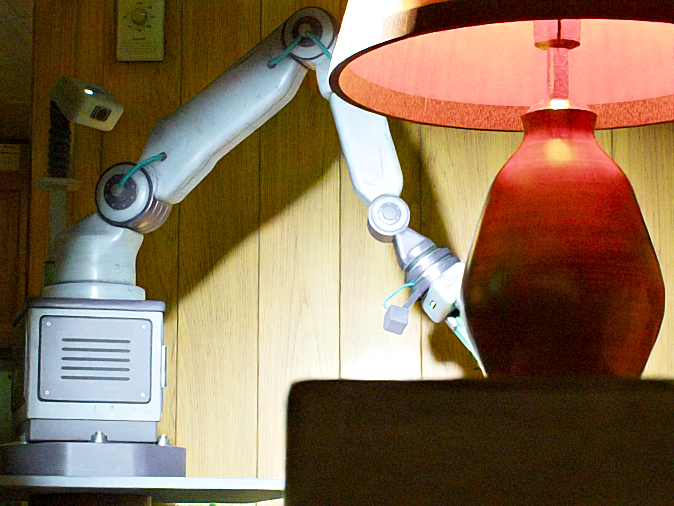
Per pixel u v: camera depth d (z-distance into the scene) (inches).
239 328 124.81
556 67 54.44
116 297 90.42
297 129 126.85
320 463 10.07
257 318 124.88
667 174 125.00
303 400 10.13
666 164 125.12
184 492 86.85
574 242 51.21
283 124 126.96
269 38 90.85
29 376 87.28
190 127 91.36
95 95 109.85
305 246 125.50
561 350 51.03
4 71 291.74
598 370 51.25
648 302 51.69
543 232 51.46
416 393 10.11
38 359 87.49
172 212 126.36
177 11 128.66
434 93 60.10
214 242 125.86
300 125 126.89
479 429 10.05
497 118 60.73
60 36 128.17
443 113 60.11
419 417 10.08
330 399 10.12
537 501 9.97
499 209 52.65
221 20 128.38
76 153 127.38
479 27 60.40
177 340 125.21
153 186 91.16
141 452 87.56
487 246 52.39
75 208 126.76
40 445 87.28
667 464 9.97
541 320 50.96
